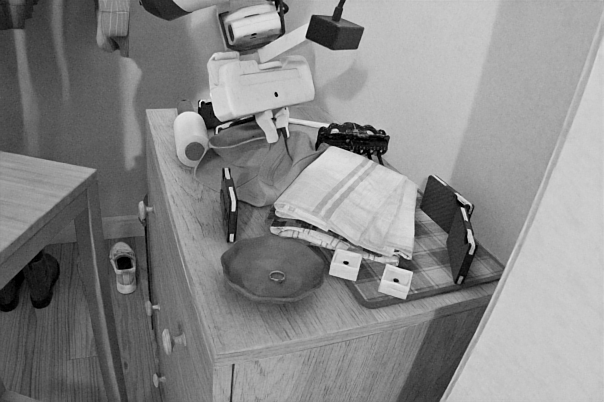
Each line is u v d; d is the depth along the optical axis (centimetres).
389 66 77.9
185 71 158.3
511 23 52.1
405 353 48.6
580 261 19.3
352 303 45.4
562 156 19.9
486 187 59.4
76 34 137.9
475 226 62.0
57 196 55.6
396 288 45.8
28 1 94.1
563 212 20.1
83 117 152.7
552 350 21.0
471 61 59.5
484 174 59.5
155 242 85.3
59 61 140.1
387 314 44.5
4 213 50.7
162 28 147.6
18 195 54.5
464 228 49.7
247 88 60.8
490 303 25.7
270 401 44.0
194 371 50.8
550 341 21.1
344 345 43.4
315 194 52.6
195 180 63.5
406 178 62.1
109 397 85.7
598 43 17.9
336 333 41.9
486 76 57.3
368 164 62.4
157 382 102.9
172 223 56.2
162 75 156.0
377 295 46.3
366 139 72.8
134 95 155.9
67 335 133.1
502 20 53.3
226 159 66.4
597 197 18.3
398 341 46.7
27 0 93.6
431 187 61.0
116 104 155.0
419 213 62.6
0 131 143.5
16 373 117.4
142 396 119.1
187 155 65.3
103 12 92.4
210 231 53.2
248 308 42.9
